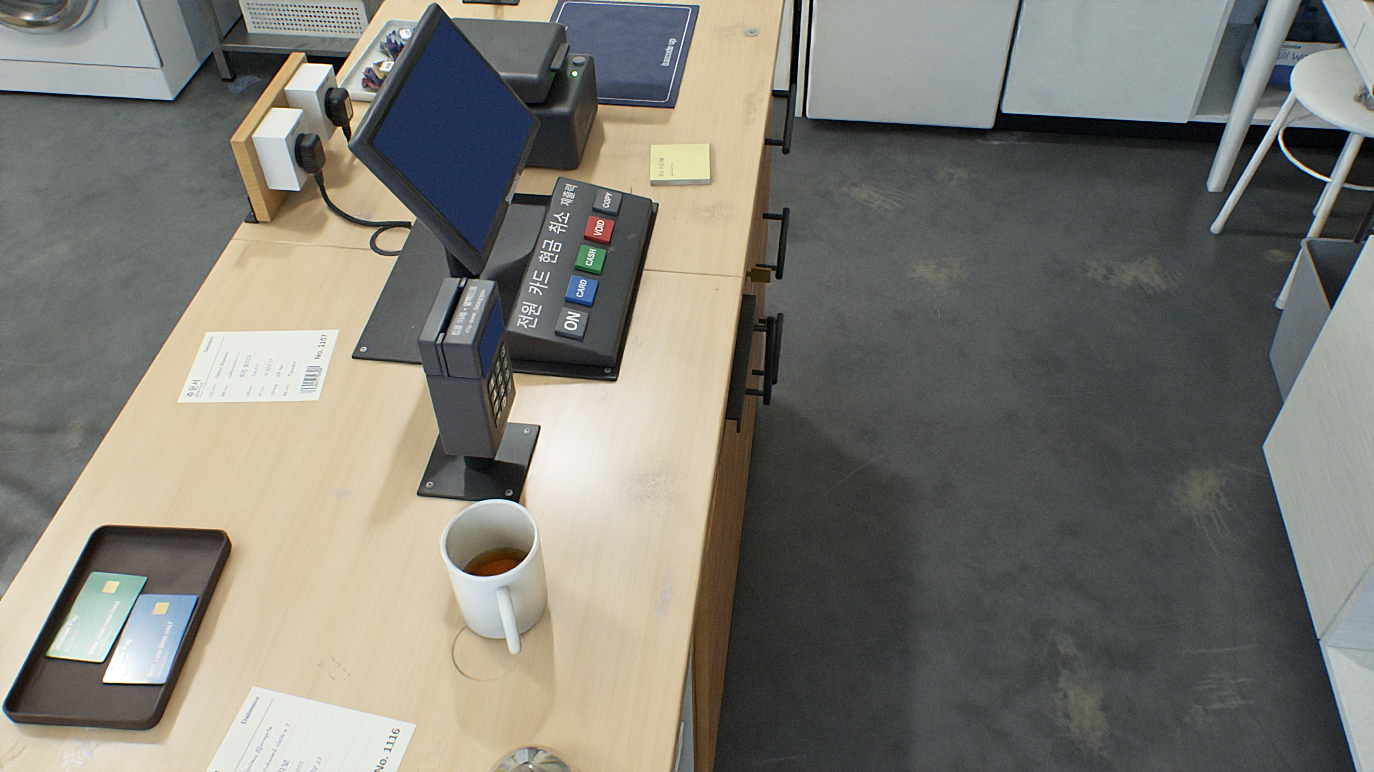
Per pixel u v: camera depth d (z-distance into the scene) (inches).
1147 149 118.15
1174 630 78.82
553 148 56.54
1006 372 96.35
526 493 43.32
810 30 131.81
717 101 61.85
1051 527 85.10
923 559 83.36
